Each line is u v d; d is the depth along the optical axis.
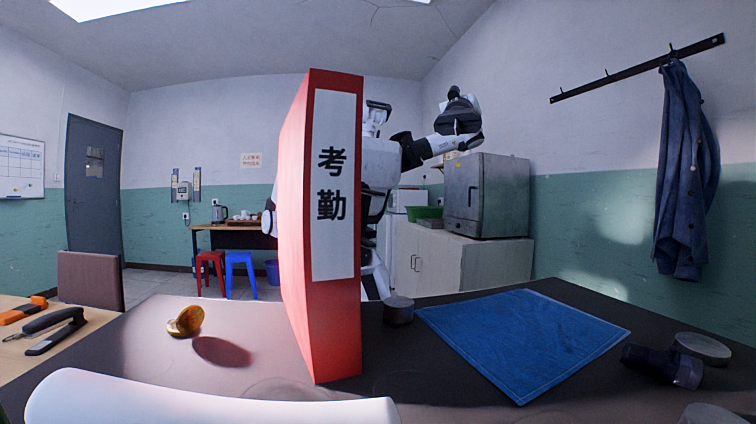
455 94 0.680
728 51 0.329
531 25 1.205
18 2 0.658
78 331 0.294
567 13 0.913
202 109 2.772
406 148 0.969
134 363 0.188
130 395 0.107
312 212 0.220
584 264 1.031
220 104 2.823
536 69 1.266
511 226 1.422
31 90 1.075
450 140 0.974
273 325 0.354
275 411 0.135
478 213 1.370
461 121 0.597
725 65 0.346
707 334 0.187
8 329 0.220
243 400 0.142
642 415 0.122
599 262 0.937
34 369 0.120
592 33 0.808
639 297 0.700
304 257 0.220
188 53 2.006
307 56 2.575
